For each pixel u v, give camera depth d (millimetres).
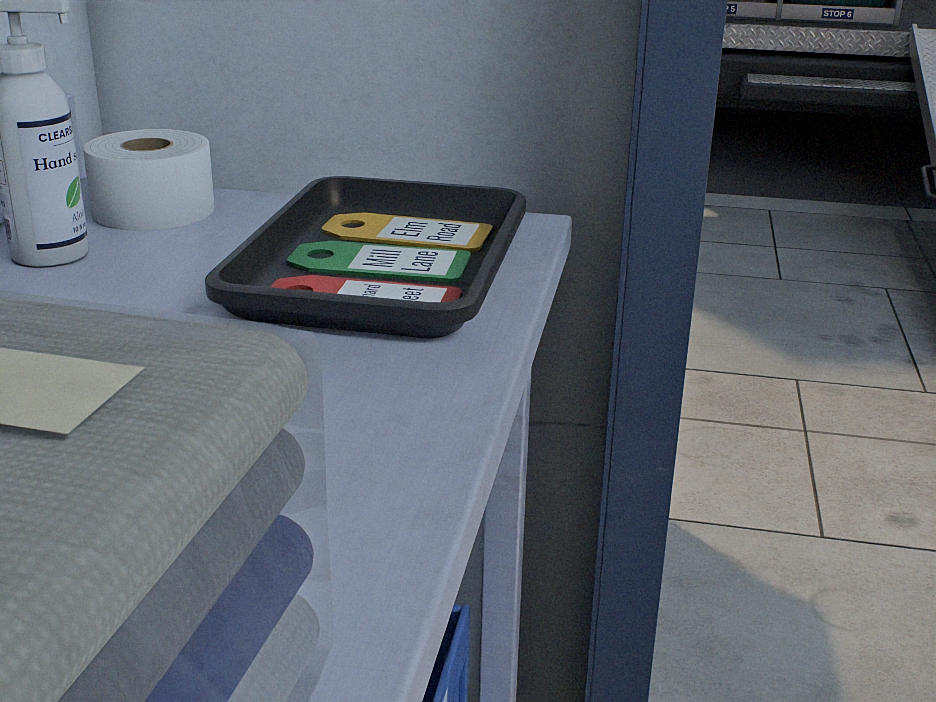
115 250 881
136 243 897
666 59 880
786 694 1716
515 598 1094
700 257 3454
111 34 1079
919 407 2578
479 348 728
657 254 949
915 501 2216
